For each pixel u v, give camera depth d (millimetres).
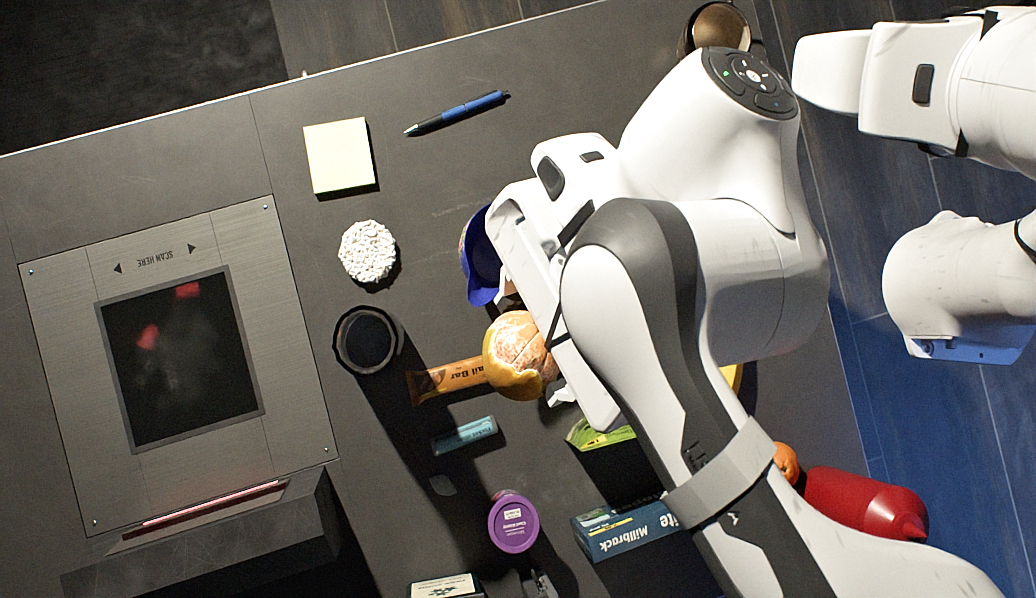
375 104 1115
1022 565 2206
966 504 2191
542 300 727
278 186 1097
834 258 2162
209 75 1979
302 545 958
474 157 1130
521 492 1127
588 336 505
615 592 1140
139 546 945
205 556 940
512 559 1124
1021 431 2214
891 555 456
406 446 1110
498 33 1137
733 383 1122
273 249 1095
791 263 530
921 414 2181
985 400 2204
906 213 2189
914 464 2176
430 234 1120
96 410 1064
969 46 532
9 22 1928
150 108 1961
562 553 1132
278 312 1094
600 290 490
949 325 1110
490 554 1120
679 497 480
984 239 1026
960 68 533
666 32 1166
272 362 1092
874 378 2168
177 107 1968
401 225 1116
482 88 1133
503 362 755
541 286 724
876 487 1010
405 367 1112
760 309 517
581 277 501
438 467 1114
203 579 945
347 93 1111
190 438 1077
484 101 1123
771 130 532
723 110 529
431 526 1112
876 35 552
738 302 505
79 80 1944
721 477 457
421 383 1098
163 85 1966
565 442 1136
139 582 931
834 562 446
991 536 2197
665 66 1165
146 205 1077
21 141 1925
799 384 1178
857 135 2177
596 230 501
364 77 1114
